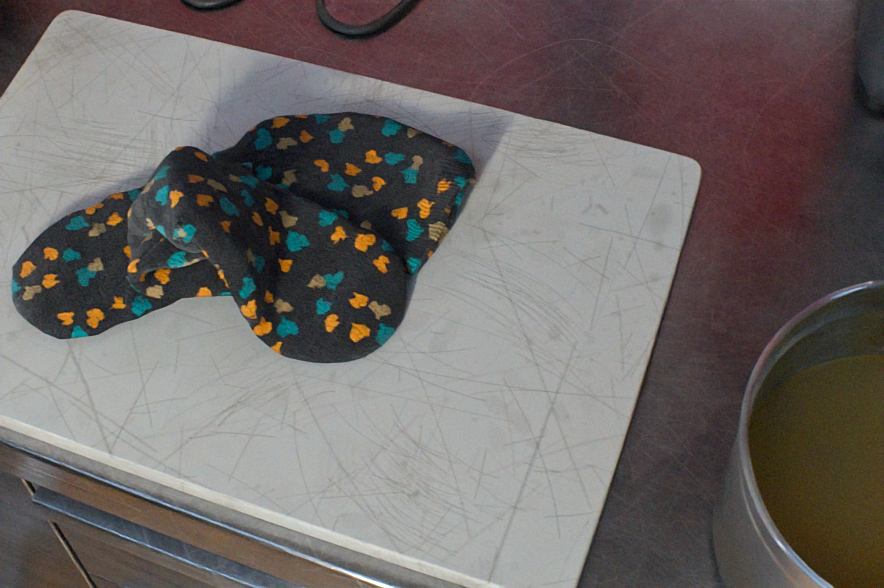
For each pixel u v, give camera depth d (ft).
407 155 2.724
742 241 2.601
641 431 2.397
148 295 2.581
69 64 3.022
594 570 2.257
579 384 2.414
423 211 2.627
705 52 2.891
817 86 2.801
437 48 2.985
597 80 2.880
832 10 2.922
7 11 3.220
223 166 2.636
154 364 2.547
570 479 2.309
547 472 2.323
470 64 2.947
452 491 2.325
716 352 2.468
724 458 2.343
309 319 2.532
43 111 2.950
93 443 2.464
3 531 3.352
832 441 2.188
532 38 2.971
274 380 2.497
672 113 2.805
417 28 3.027
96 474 2.482
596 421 2.367
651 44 2.922
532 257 2.583
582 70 2.901
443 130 2.787
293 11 3.102
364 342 2.490
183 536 2.519
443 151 2.678
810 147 2.711
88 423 2.490
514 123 2.776
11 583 3.808
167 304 2.596
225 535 2.411
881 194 2.622
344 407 2.447
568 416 2.380
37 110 2.954
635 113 2.816
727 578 2.158
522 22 3.002
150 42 3.030
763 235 2.603
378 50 3.002
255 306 2.500
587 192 2.654
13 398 2.539
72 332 2.582
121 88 2.960
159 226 2.511
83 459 2.503
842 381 2.249
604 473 2.307
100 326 2.582
